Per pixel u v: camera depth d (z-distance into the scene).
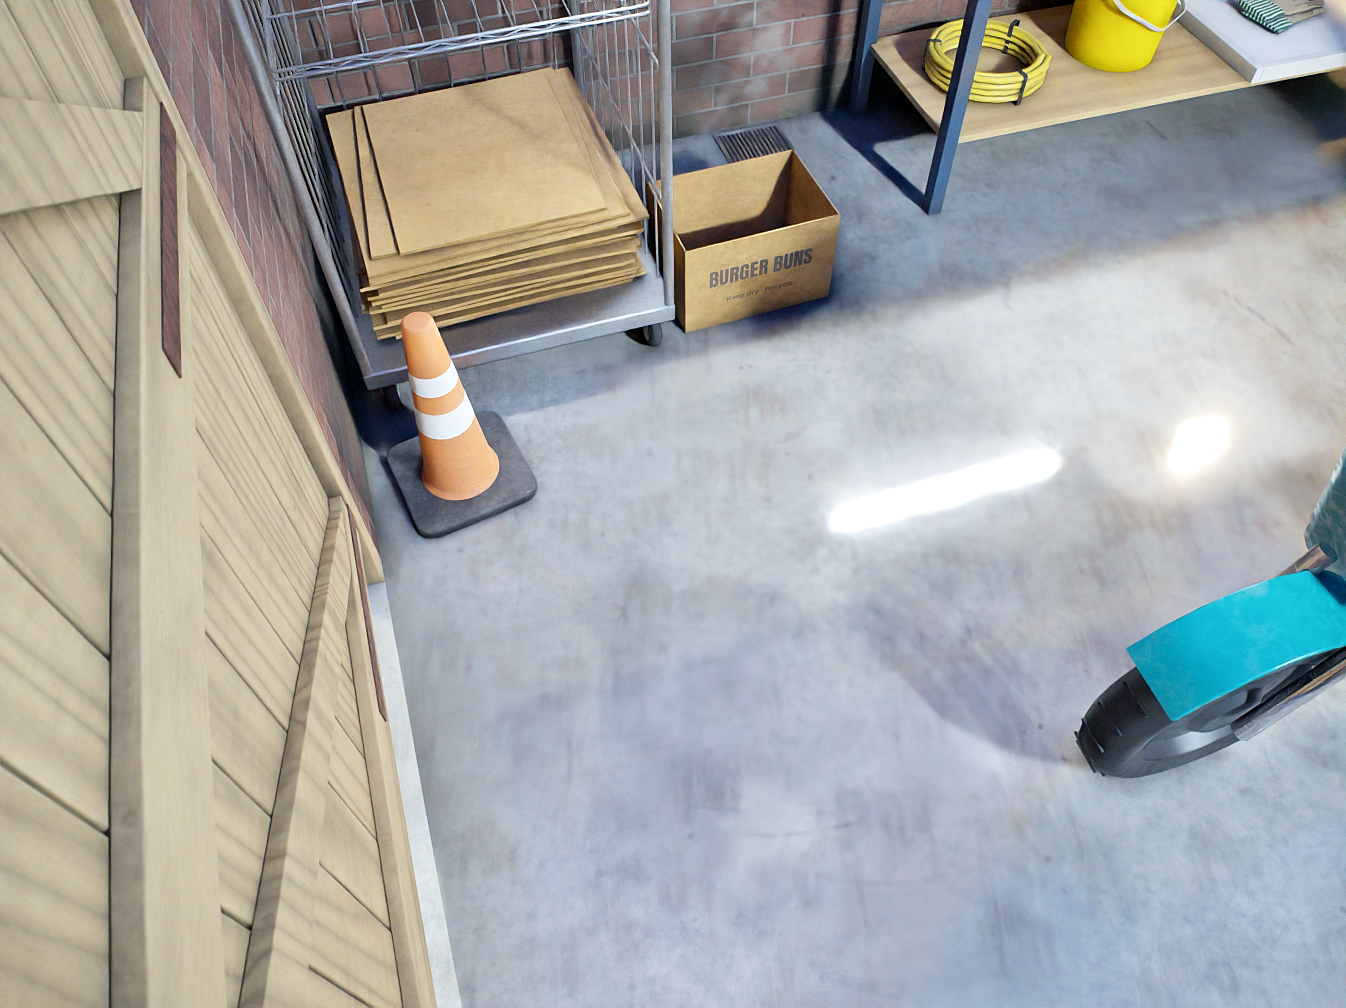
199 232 1.291
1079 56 2.707
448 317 2.188
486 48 2.497
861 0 2.712
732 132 2.894
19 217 0.715
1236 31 2.735
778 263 2.344
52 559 0.632
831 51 2.811
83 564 0.677
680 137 2.884
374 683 1.584
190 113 1.285
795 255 2.343
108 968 0.562
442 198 2.134
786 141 2.866
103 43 1.050
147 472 0.782
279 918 0.819
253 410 1.339
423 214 2.104
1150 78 2.670
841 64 2.854
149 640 0.696
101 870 0.587
